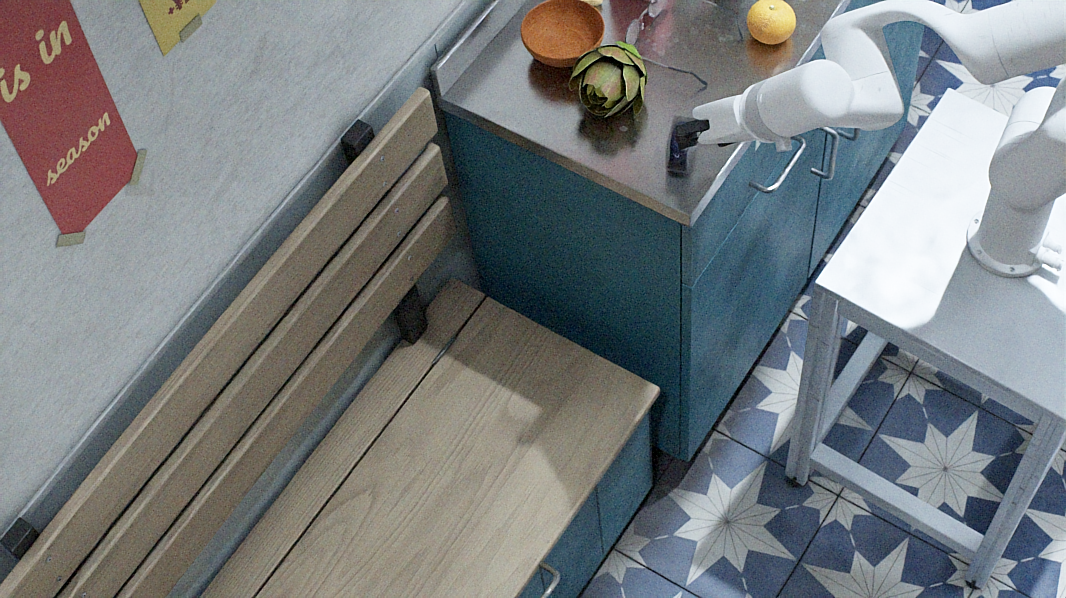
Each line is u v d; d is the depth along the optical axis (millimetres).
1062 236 2065
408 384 2292
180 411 1774
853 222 2916
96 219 1555
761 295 2480
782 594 2518
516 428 2234
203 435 1848
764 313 2562
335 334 2046
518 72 2074
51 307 1553
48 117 1410
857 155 2651
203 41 1576
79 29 1390
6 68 1325
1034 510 2550
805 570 2537
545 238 2232
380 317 2135
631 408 2235
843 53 1648
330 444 2248
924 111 3053
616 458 2296
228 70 1641
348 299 2024
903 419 2674
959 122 2191
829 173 2362
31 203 1448
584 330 2404
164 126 1586
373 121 1970
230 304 1801
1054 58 1536
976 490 2584
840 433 2672
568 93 2045
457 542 2143
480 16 2058
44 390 1607
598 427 2223
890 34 2461
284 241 1843
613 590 2552
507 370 2289
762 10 2021
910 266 2061
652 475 2663
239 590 2130
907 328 2008
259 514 2203
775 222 2337
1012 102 3046
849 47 1643
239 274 1855
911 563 2523
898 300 2033
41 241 1489
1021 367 1958
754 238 2266
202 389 1796
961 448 2631
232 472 1958
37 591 1664
